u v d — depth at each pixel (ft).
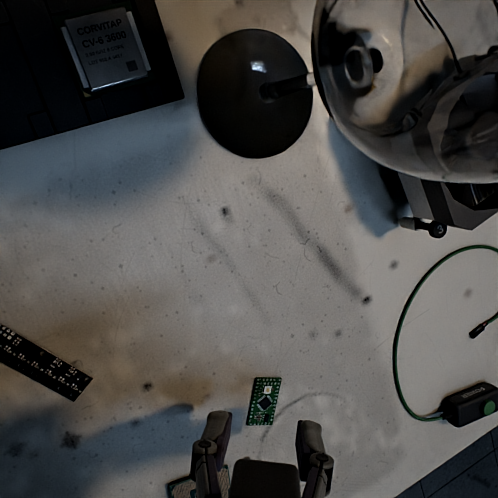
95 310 0.843
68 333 0.832
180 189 0.861
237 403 0.990
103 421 0.886
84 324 0.840
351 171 0.991
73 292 0.823
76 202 0.797
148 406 0.915
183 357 0.924
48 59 0.727
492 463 5.234
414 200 0.954
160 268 0.874
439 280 1.142
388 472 1.197
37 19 0.712
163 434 0.938
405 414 1.182
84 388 0.855
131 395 0.898
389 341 1.118
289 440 1.060
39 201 0.776
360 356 1.093
